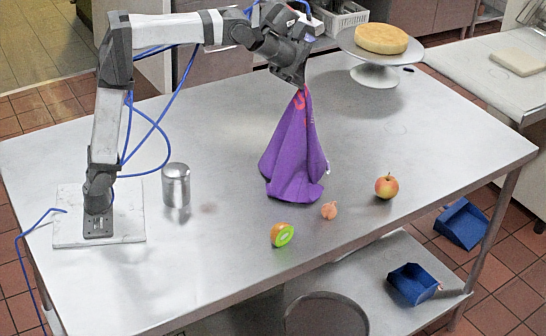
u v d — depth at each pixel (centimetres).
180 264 123.4
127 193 138.6
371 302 205.0
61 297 112.8
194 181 146.3
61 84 360.2
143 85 323.6
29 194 137.5
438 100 188.7
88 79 366.9
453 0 424.8
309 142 141.6
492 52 218.8
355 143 164.7
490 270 252.0
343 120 174.1
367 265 219.9
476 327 225.0
